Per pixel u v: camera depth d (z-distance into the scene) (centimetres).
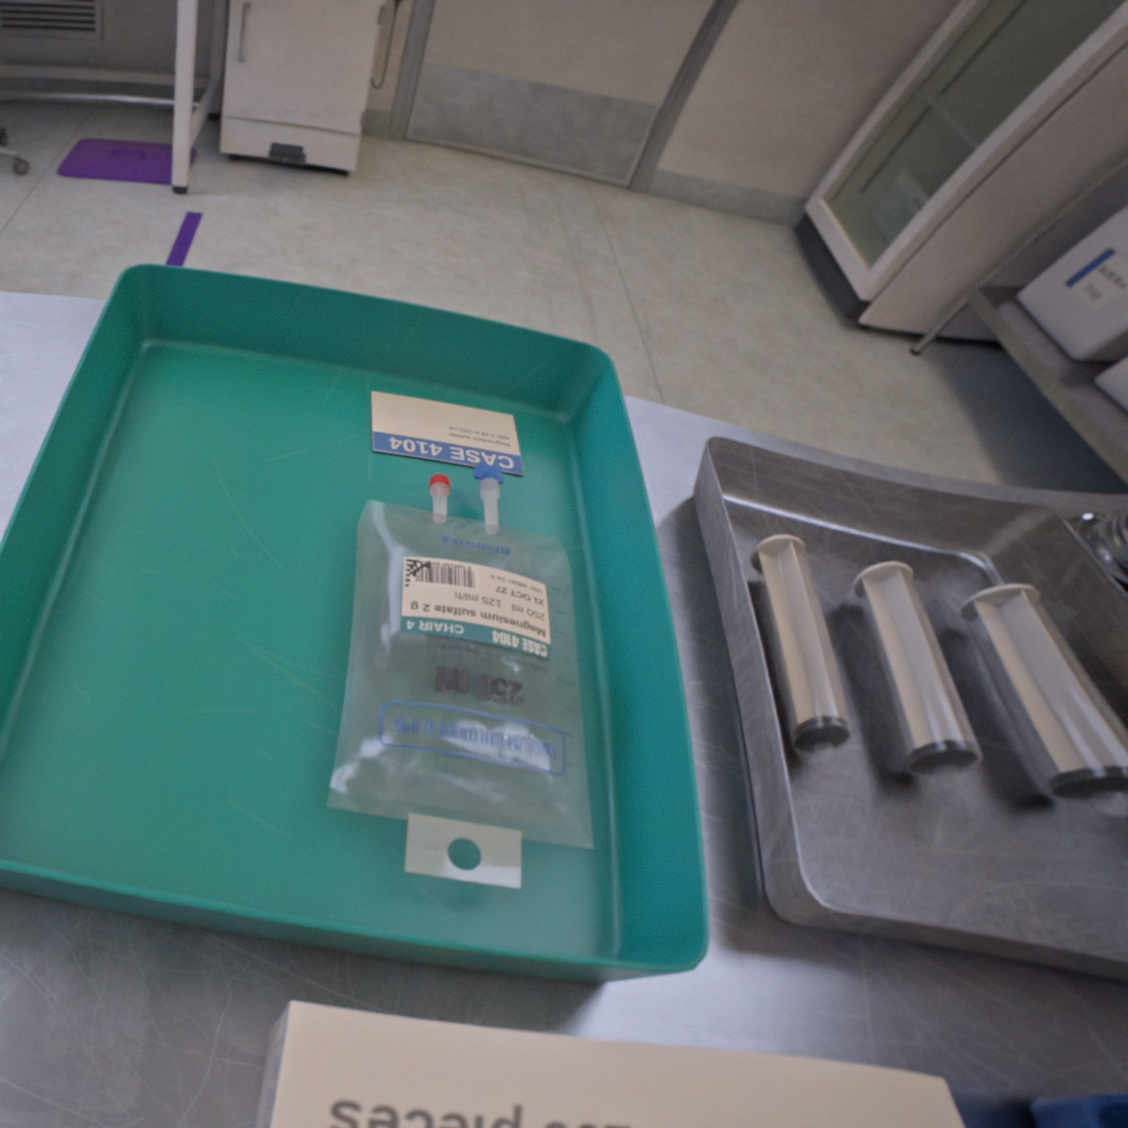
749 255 250.3
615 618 40.9
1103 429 170.9
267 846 35.5
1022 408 209.2
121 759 37.5
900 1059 30.8
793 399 205.3
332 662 40.5
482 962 30.5
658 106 245.3
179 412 49.5
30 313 55.2
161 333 52.6
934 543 47.3
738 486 48.1
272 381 51.4
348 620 41.8
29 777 36.8
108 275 214.2
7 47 269.1
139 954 33.3
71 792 36.5
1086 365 184.8
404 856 35.5
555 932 33.7
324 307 49.4
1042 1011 32.1
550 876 35.1
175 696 39.2
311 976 33.0
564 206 256.2
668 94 242.4
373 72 257.5
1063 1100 28.9
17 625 38.9
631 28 229.8
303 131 241.3
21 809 36.0
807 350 220.0
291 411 49.9
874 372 216.5
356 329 50.1
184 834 35.7
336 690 39.7
